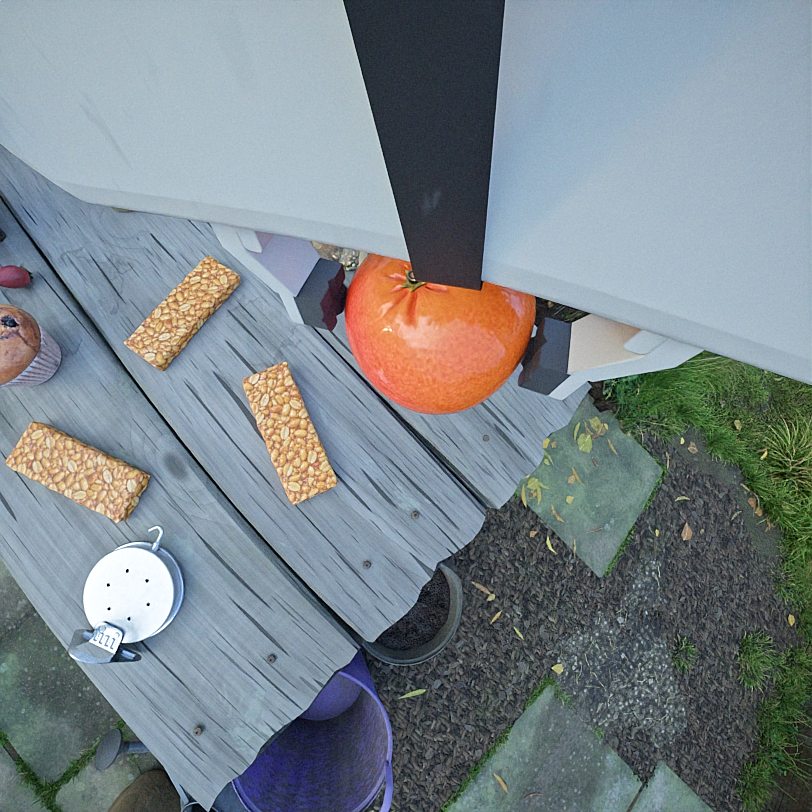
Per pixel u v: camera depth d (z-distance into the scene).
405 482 0.274
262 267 0.080
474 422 0.295
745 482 1.300
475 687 0.951
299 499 0.244
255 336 0.286
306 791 0.655
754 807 0.958
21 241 0.275
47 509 0.225
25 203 0.283
